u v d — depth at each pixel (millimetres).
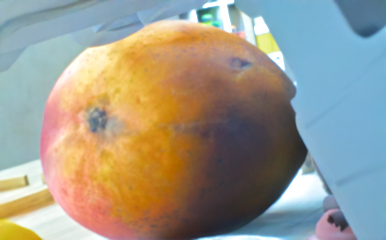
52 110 353
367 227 85
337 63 80
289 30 85
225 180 328
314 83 84
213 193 328
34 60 2425
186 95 322
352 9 77
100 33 207
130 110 325
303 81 86
